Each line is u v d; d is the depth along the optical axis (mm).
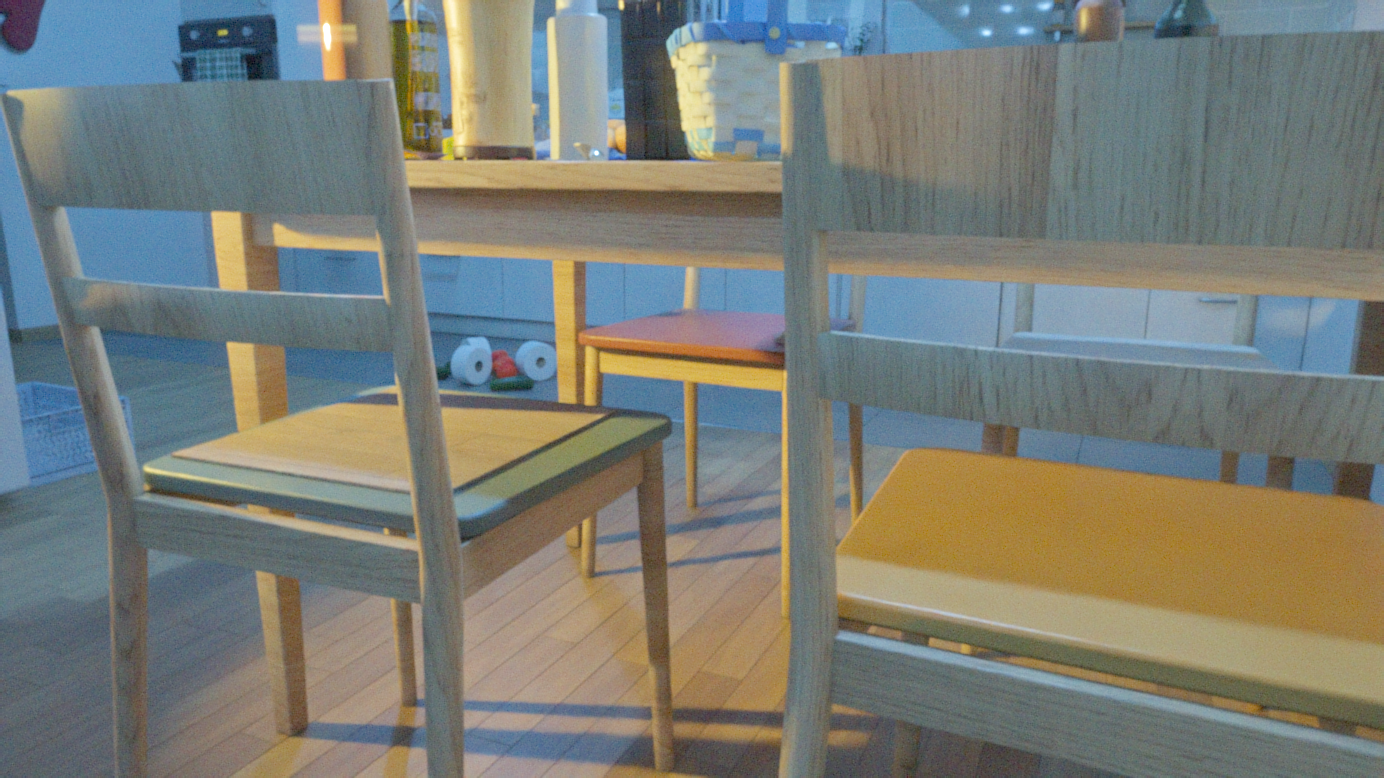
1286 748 534
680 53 908
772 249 882
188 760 1235
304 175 683
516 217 986
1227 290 740
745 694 1401
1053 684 584
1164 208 452
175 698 1380
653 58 1053
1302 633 604
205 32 4616
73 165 761
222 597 1706
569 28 1057
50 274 828
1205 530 777
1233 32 3471
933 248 823
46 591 1725
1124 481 900
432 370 726
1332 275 711
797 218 549
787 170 544
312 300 717
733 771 1221
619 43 4440
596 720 1332
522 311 4234
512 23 1012
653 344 1631
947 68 478
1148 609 636
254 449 971
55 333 4281
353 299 709
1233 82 425
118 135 724
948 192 498
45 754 1246
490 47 1008
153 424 2854
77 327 844
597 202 945
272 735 1291
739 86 874
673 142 1071
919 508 824
